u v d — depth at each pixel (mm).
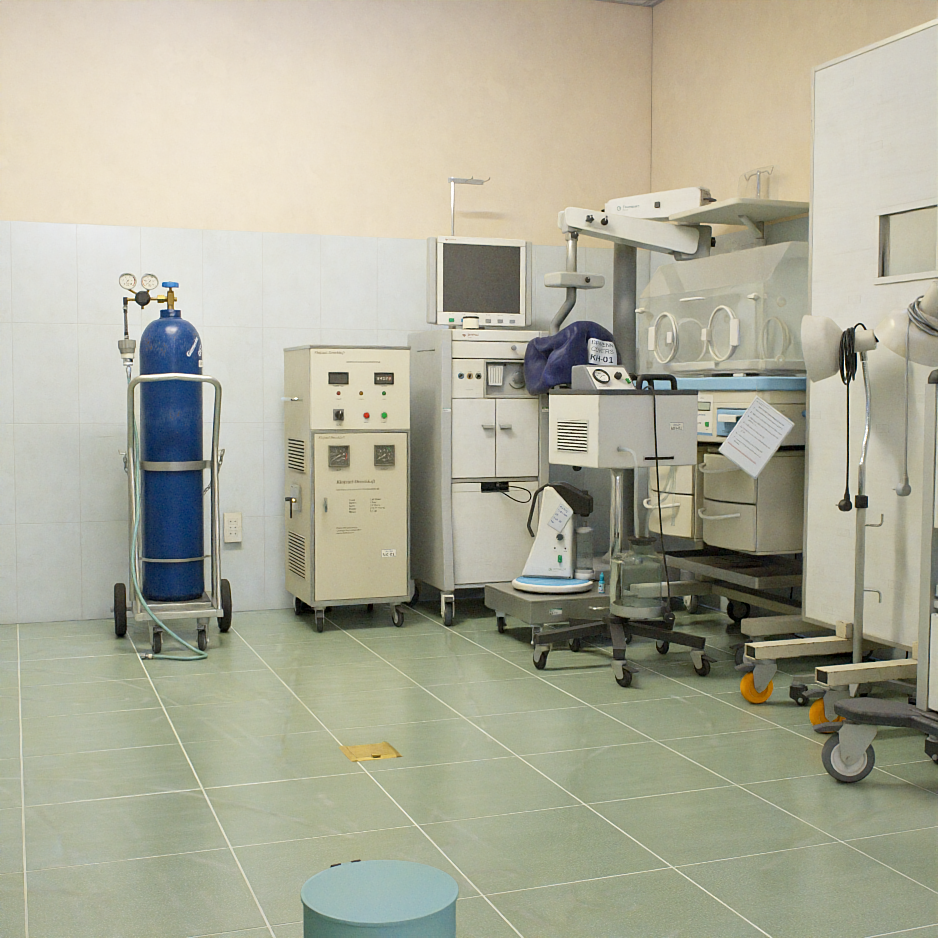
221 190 5137
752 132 5020
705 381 4325
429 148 5438
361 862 1758
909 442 3545
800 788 2920
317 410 4732
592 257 5740
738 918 2193
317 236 5287
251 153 5171
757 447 4031
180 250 5092
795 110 4742
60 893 2288
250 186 5177
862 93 3707
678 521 4588
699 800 2834
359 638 4692
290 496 5009
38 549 4966
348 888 1636
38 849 2508
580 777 3004
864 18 4344
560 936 2120
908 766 3091
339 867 1734
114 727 3430
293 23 5199
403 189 5408
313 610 5212
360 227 5351
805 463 4011
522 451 5083
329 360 4738
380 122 5355
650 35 5779
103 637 4685
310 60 5233
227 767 3072
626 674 3910
